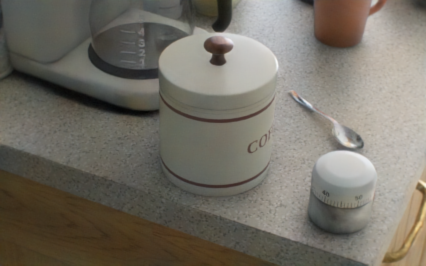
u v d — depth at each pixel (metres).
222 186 0.880
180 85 0.827
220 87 0.824
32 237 1.044
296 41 1.145
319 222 0.849
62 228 1.009
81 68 1.024
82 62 1.035
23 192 1.005
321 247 0.834
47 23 0.998
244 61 0.863
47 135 0.969
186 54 0.871
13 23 1.019
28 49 1.029
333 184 0.818
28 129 0.978
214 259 0.923
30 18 1.000
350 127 0.992
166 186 0.902
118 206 0.924
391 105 1.029
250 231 0.858
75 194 0.945
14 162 0.961
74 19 1.037
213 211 0.873
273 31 1.165
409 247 0.992
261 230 0.852
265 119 0.861
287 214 0.871
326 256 0.831
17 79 1.060
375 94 1.048
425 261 1.797
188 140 0.855
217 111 0.826
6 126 0.982
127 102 0.993
